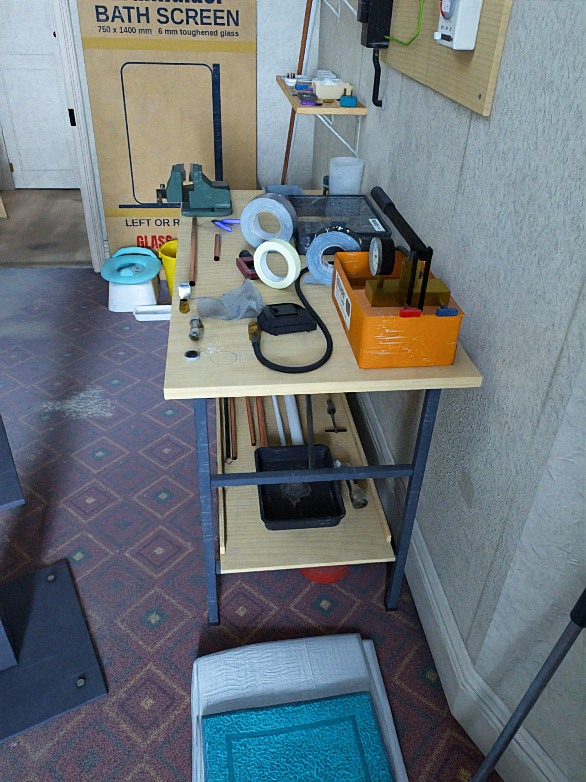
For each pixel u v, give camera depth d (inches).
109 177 122.71
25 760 53.42
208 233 70.32
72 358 107.54
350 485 67.80
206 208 75.92
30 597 66.48
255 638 63.92
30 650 61.40
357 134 88.86
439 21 49.91
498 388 47.39
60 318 119.36
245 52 114.31
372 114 80.86
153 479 83.06
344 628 65.26
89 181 126.06
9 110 172.05
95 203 128.61
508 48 43.72
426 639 64.53
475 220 50.36
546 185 39.45
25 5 159.09
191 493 81.12
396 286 46.39
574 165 36.33
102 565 70.95
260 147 127.29
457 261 54.43
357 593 69.00
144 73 114.09
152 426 92.56
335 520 63.34
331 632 64.81
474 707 54.23
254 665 59.89
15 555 71.69
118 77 113.92
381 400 82.02
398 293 45.57
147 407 96.47
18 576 69.27
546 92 39.02
